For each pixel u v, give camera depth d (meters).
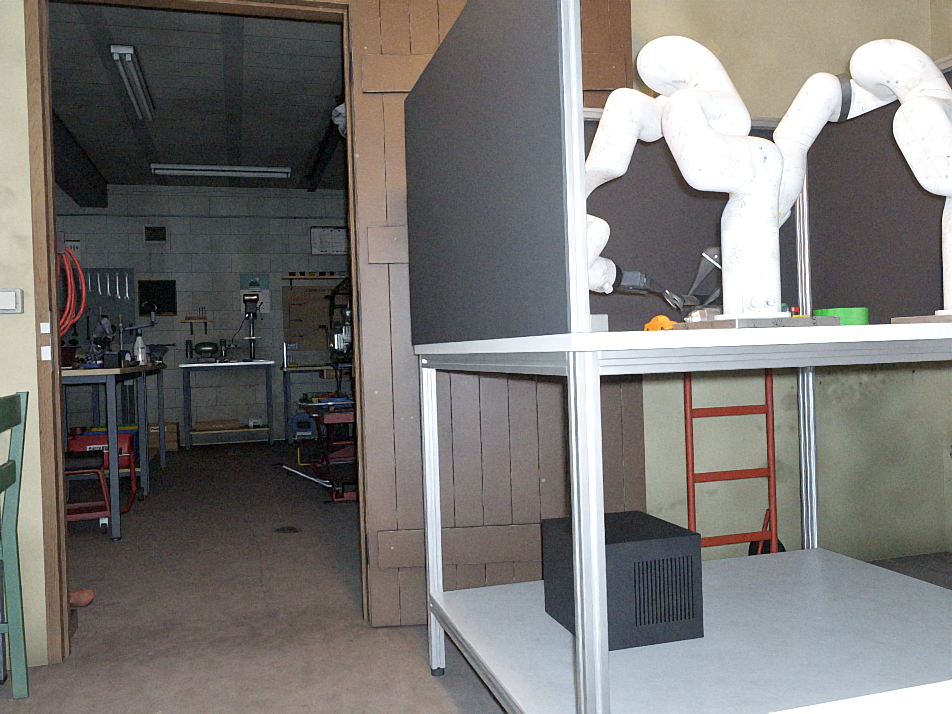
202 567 3.471
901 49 1.579
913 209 2.185
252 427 8.145
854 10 3.219
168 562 3.576
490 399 2.642
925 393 3.311
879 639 1.770
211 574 3.354
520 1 1.332
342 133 3.201
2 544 2.152
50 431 2.410
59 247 2.555
